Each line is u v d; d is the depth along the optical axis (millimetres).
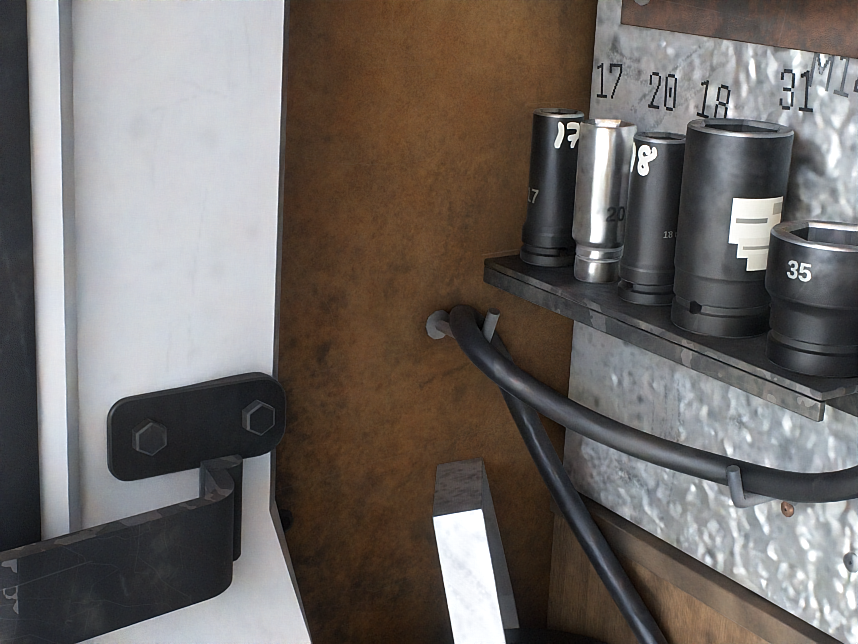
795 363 570
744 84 647
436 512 662
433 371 742
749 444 674
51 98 467
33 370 491
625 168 676
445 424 756
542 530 818
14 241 472
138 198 507
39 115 466
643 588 748
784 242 562
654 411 729
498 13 704
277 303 570
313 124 663
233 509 536
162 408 536
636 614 723
